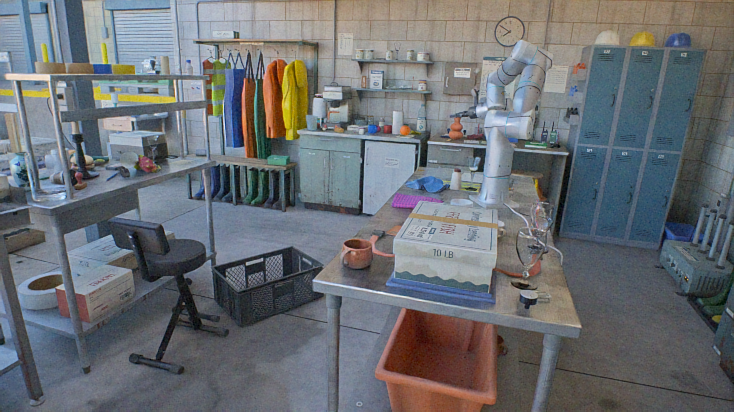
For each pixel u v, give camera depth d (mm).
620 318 2710
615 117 3682
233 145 4865
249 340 2356
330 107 4618
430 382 1402
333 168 4423
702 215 3271
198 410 1845
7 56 6043
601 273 3360
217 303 2697
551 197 4142
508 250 1469
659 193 3744
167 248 1885
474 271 1104
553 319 1047
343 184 4441
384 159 4244
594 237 4024
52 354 2150
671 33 3750
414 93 4575
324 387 2022
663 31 3764
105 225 3160
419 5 4313
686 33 3716
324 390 2002
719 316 2644
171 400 1893
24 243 3377
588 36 3953
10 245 3270
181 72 5269
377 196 4376
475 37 4245
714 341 2236
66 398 1865
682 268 3101
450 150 3992
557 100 4186
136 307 2627
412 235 1168
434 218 1316
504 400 1659
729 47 3628
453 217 1335
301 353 2265
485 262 1083
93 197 1916
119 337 2323
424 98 4445
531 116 1830
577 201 3970
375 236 1532
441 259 1115
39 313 2103
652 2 3728
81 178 2002
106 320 2099
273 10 4770
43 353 2153
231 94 4901
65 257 1846
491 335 1676
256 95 4668
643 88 3557
